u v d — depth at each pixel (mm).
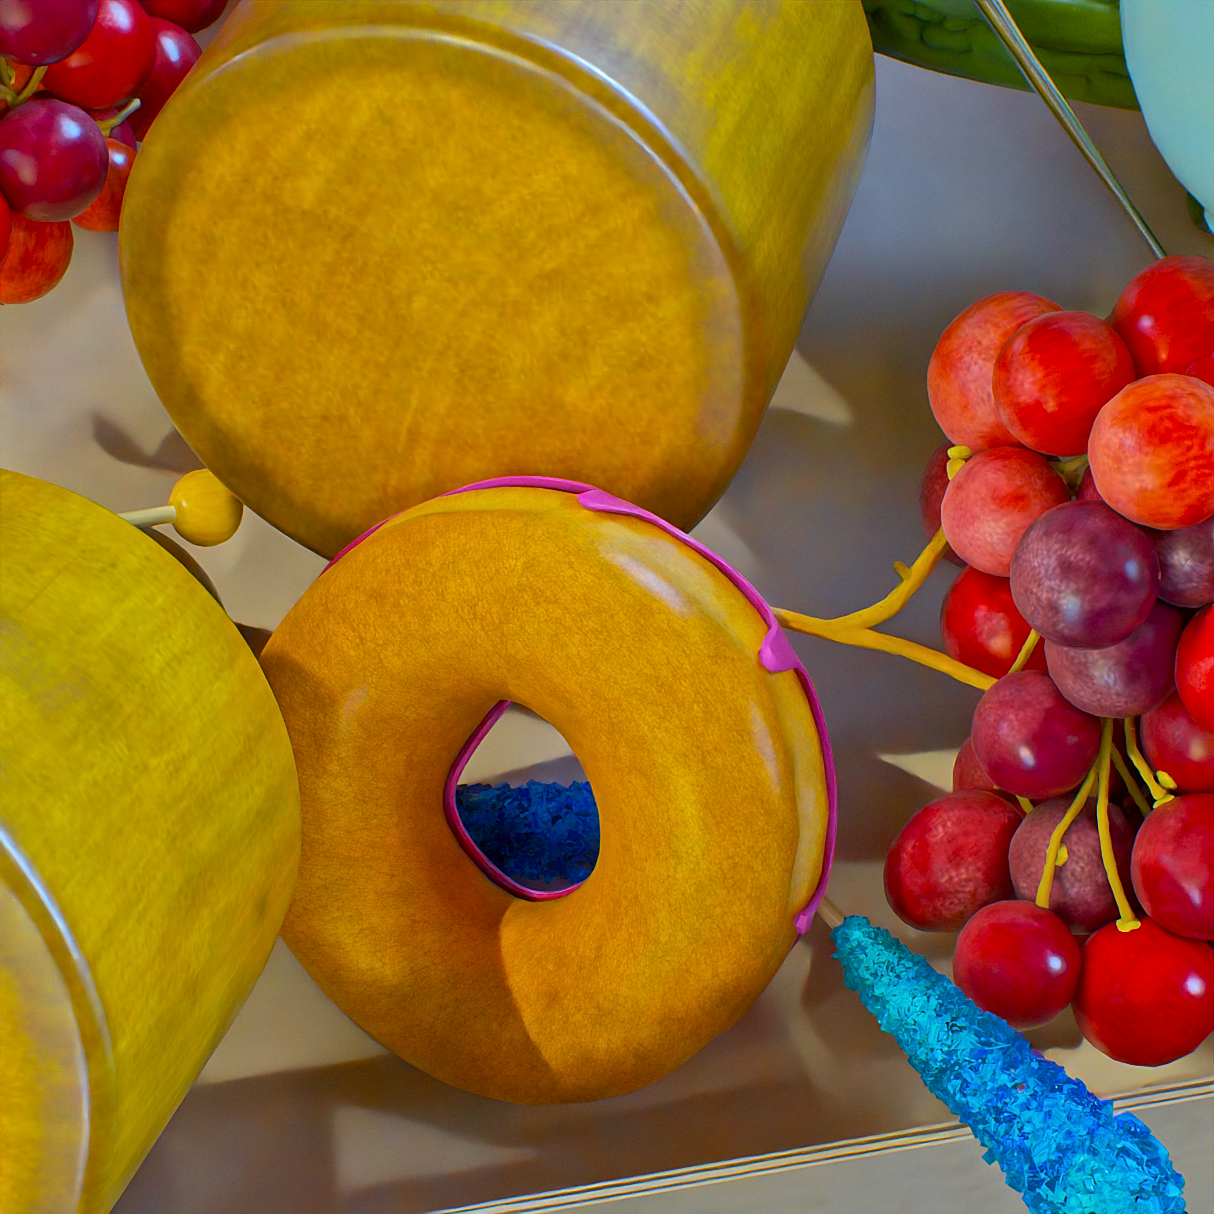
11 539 521
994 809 573
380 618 560
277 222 567
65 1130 475
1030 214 684
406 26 541
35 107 626
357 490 594
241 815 526
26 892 464
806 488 658
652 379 566
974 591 576
